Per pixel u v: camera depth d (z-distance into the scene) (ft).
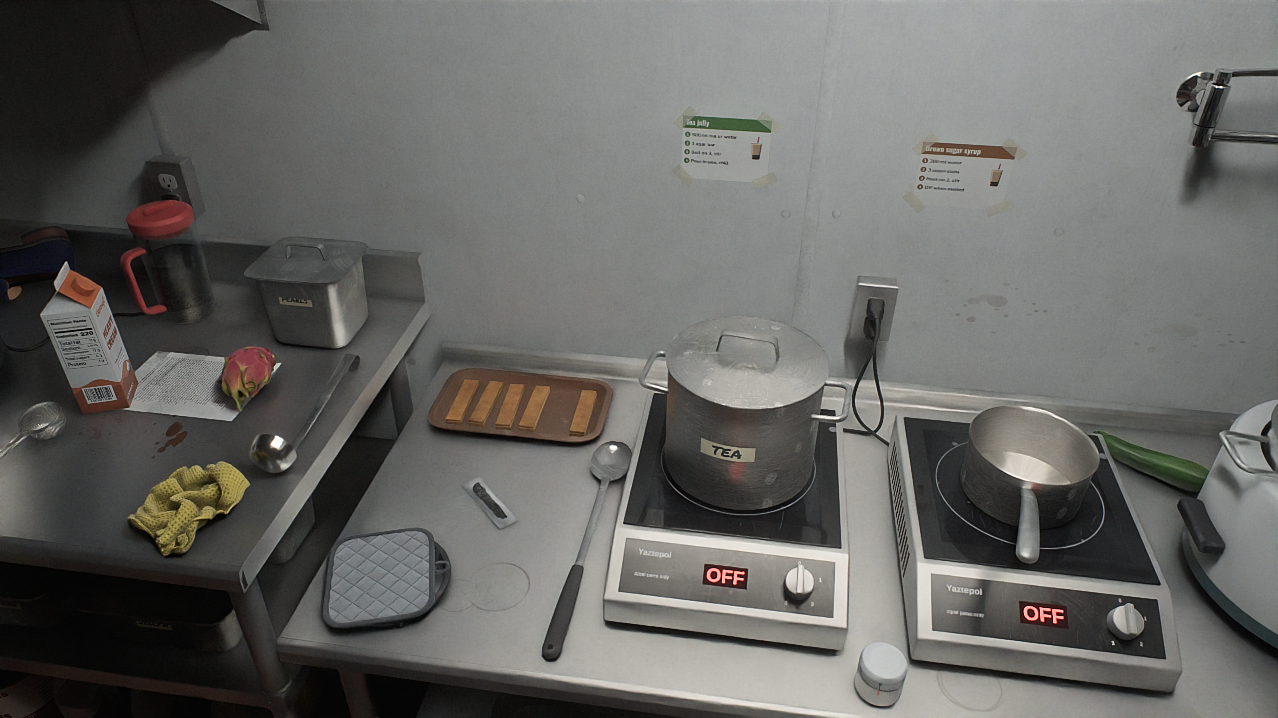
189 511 4.002
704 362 4.244
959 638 3.938
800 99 4.837
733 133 4.986
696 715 3.953
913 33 4.567
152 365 5.167
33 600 4.742
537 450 5.288
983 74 4.627
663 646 4.137
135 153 5.642
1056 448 4.583
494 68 4.994
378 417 6.575
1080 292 5.213
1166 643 3.880
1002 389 5.653
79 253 6.007
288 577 5.312
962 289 5.314
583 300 5.751
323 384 5.036
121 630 4.823
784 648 4.135
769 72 4.782
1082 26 4.433
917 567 4.109
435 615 4.272
